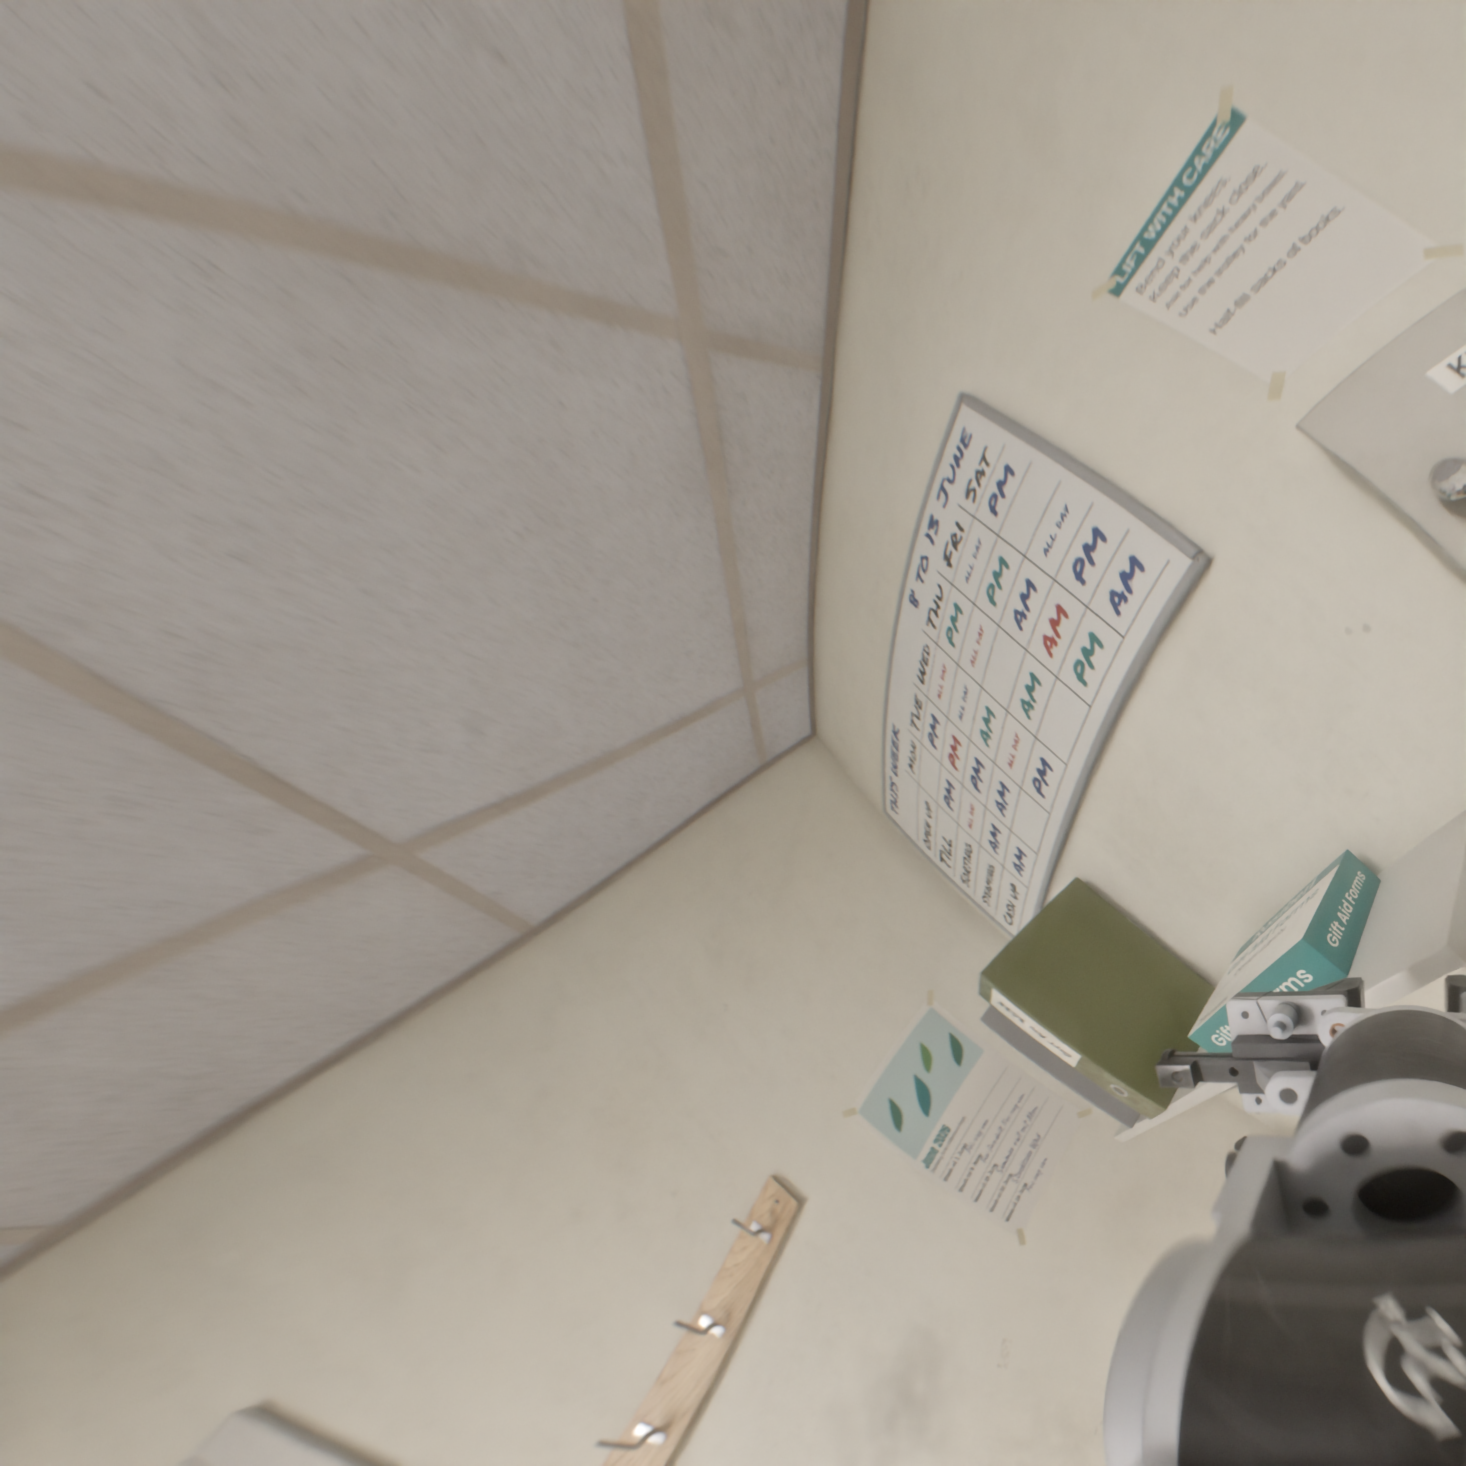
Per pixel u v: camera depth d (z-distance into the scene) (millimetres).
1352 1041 123
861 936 584
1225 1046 526
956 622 367
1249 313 142
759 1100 317
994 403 157
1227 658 421
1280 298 131
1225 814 560
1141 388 193
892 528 238
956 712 470
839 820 566
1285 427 245
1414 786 495
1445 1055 109
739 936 333
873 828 640
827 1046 472
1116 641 401
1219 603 379
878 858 643
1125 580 351
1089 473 253
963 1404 386
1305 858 587
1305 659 414
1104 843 625
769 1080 346
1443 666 400
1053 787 551
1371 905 509
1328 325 159
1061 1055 586
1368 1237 61
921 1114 594
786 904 439
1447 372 166
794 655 308
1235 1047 158
